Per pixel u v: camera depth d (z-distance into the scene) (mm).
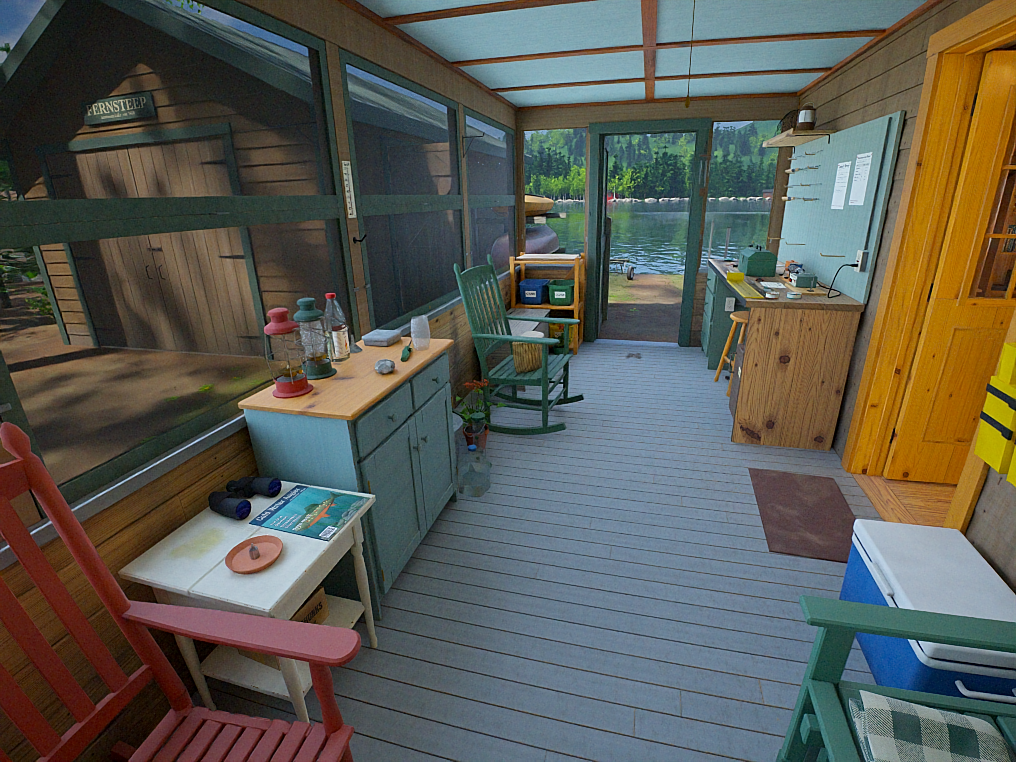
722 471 2703
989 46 1782
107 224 1171
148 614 982
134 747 1299
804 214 3661
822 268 3220
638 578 1956
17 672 1027
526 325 4091
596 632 1714
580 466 2795
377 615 1767
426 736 1378
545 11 2209
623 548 2129
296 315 1692
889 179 2363
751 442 2988
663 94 4082
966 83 1945
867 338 2561
